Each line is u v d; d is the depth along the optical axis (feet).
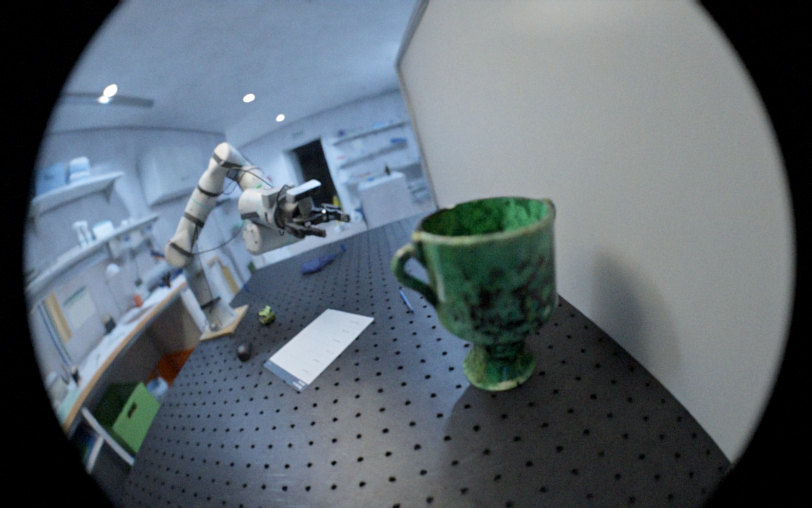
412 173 19.130
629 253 1.079
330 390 1.695
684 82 0.387
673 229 0.737
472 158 2.878
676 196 0.672
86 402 0.943
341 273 3.680
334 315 2.663
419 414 1.363
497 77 1.689
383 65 10.759
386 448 1.186
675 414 0.651
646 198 0.861
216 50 4.010
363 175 17.961
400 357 1.867
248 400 1.690
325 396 1.647
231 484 0.933
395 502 0.867
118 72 1.781
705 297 0.581
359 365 1.887
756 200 0.237
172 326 4.631
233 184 11.903
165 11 1.441
